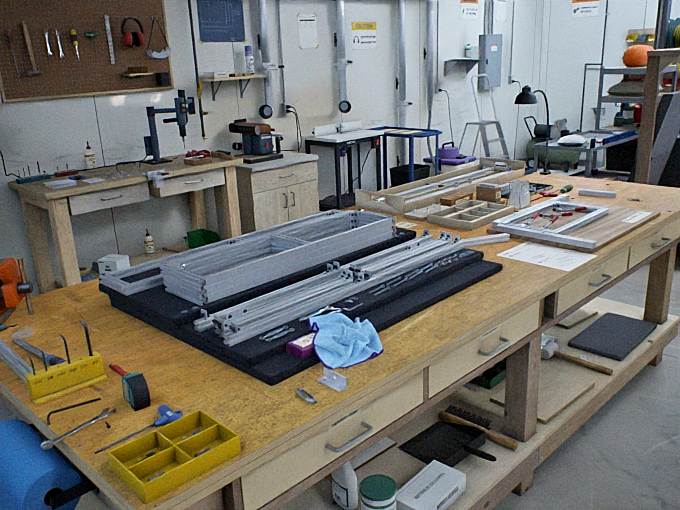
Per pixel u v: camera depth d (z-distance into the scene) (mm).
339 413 1396
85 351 1686
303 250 2008
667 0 5662
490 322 1794
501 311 1827
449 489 1998
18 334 1808
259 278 1901
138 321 1863
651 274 3193
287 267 1974
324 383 1466
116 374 1556
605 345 2979
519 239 2480
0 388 1563
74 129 4396
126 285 1877
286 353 1573
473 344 1850
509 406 2329
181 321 1697
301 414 1351
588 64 8118
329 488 2126
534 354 2241
